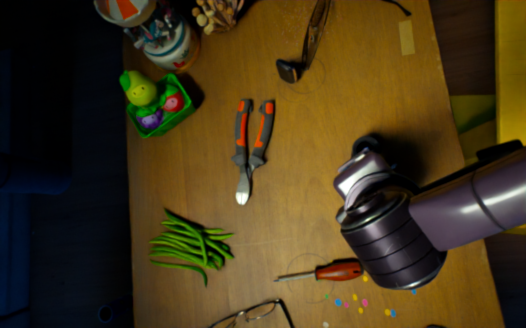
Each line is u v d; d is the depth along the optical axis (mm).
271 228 465
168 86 479
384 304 416
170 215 498
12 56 1704
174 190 512
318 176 459
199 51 534
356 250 172
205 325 469
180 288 487
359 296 424
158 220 511
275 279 454
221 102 513
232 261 473
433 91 437
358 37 473
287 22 504
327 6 492
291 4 507
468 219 138
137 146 540
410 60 450
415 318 405
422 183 425
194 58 530
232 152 497
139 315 497
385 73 456
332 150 459
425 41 449
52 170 1540
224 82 517
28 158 1456
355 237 166
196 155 511
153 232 511
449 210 143
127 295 759
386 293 417
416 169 429
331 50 480
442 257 156
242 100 483
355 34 475
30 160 1418
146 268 505
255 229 471
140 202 524
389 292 416
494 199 131
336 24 484
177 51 494
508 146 209
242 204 481
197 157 510
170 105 481
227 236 472
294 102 483
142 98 445
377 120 450
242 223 477
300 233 454
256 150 465
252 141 491
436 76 439
